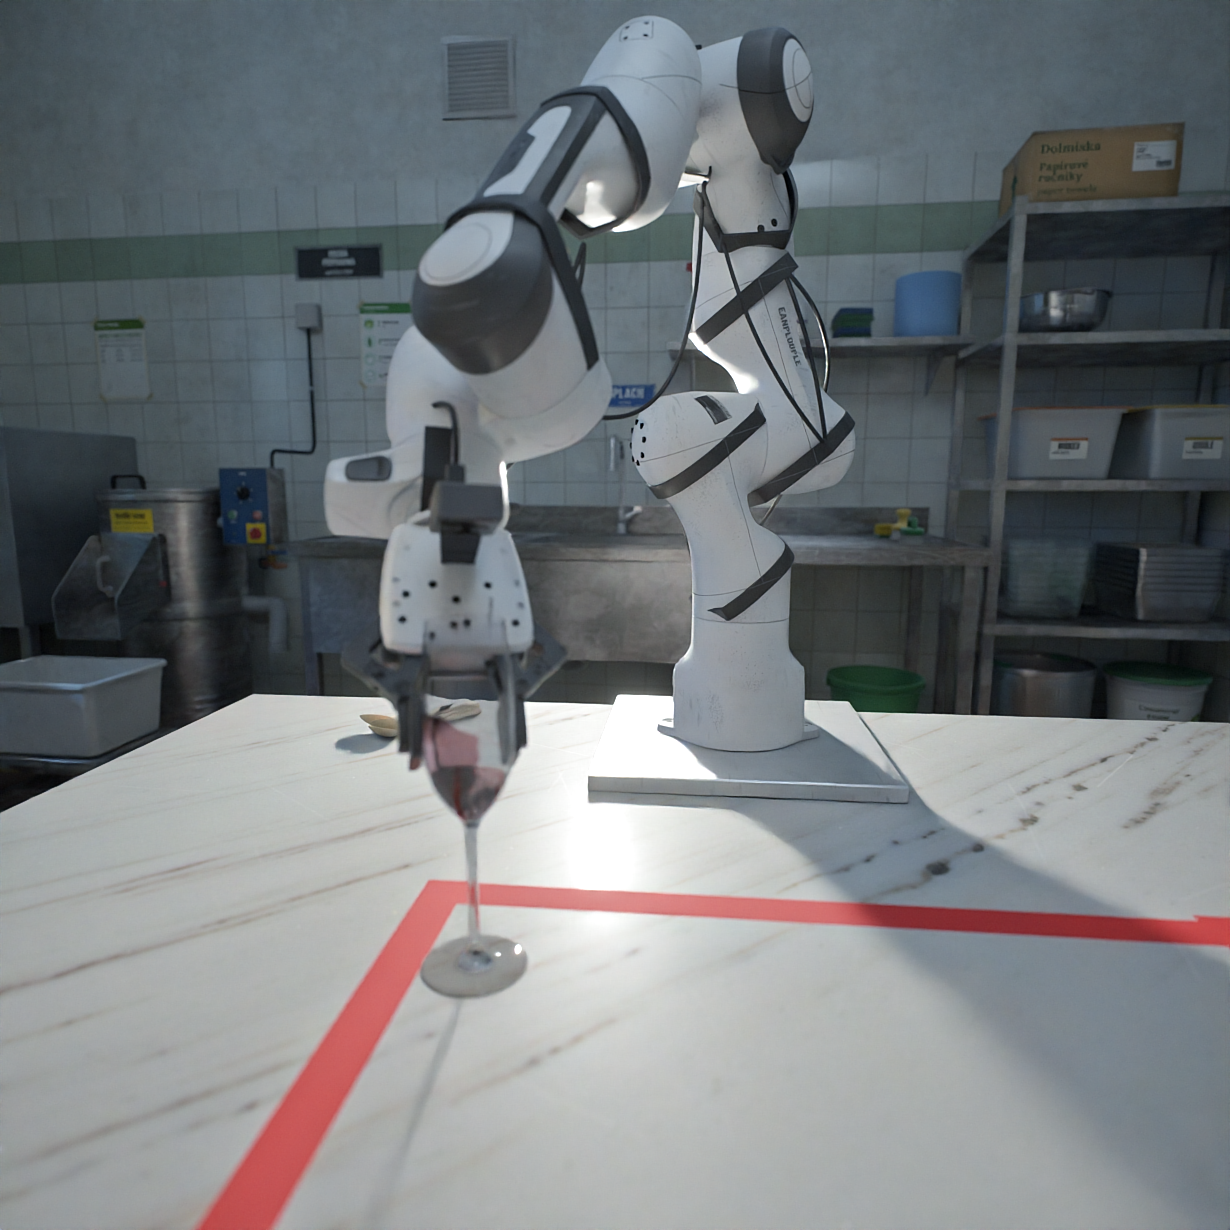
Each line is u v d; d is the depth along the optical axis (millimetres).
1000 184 2628
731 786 795
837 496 2847
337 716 1075
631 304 2839
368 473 558
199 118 2942
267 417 3079
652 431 831
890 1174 361
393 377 627
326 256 2952
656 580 2273
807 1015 469
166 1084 414
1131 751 937
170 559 2682
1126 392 2674
